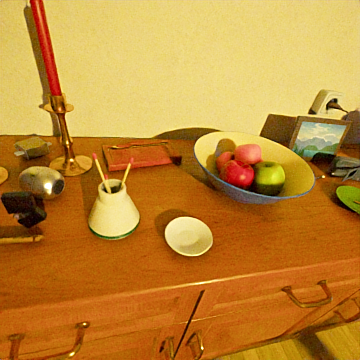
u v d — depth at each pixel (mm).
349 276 513
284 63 629
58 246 342
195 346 622
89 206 417
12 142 550
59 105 409
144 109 628
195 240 381
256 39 572
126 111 620
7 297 277
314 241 426
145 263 340
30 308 272
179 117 667
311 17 567
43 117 583
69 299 285
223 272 346
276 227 442
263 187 469
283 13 547
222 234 408
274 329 708
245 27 549
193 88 619
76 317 351
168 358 552
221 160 522
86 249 345
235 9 520
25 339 370
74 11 461
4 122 570
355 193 565
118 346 491
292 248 405
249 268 359
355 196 561
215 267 351
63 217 388
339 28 599
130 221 370
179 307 405
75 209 406
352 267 472
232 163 460
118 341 455
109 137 659
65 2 450
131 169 530
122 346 495
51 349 404
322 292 547
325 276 482
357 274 516
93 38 498
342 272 492
